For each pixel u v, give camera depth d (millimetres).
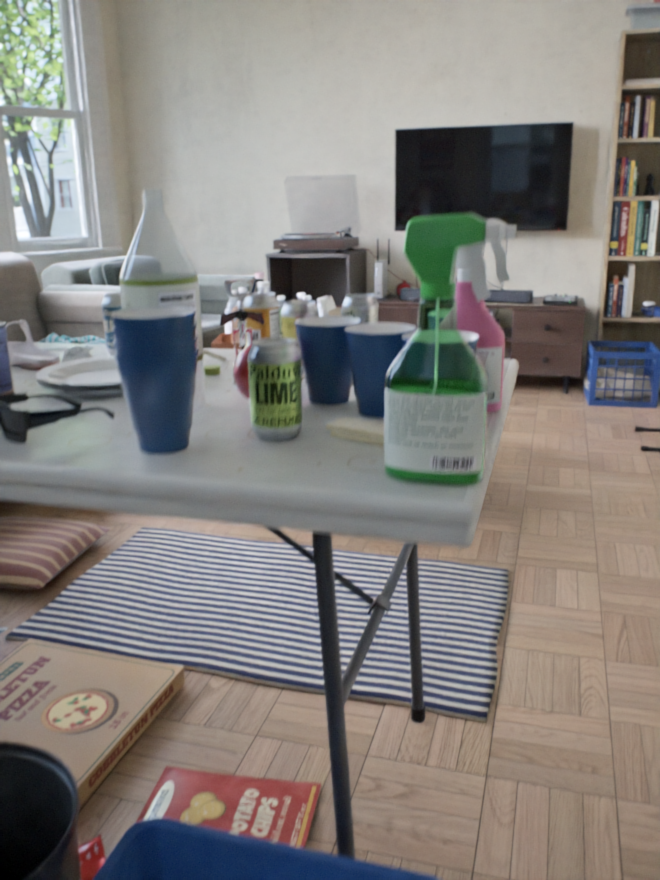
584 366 4585
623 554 2344
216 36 4644
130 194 5086
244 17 4568
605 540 2441
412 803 1394
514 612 2030
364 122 4552
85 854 1231
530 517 2628
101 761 1451
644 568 2253
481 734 1571
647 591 2123
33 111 4458
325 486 831
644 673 1759
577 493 2831
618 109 3894
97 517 2698
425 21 4308
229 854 939
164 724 1619
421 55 4363
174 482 860
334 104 4570
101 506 897
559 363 4151
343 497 808
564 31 4135
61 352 1612
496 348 1072
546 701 1669
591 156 4272
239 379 1133
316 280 4835
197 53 4704
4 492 931
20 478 913
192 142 4871
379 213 4679
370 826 1345
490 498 2800
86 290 3959
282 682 1737
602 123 4210
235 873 943
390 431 830
